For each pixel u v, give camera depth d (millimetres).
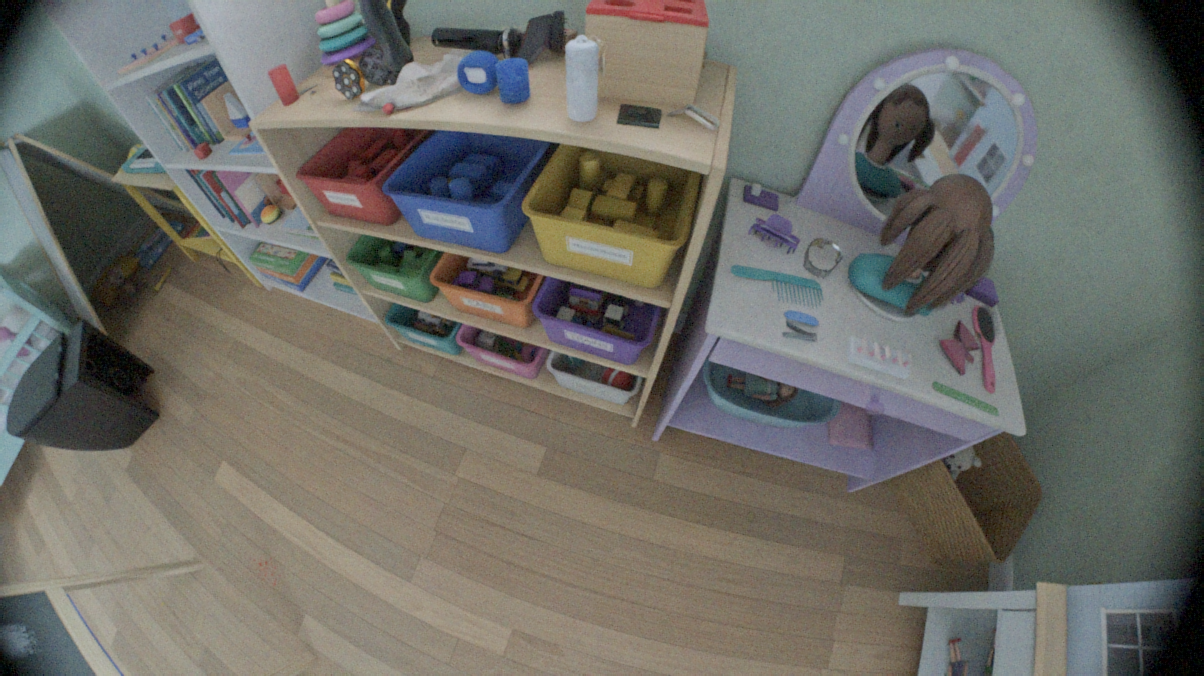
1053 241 483
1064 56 263
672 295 627
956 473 875
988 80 335
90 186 1242
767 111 595
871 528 946
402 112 446
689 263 516
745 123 633
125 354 1026
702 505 1011
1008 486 814
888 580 864
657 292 630
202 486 972
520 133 419
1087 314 540
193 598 787
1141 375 486
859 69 459
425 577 909
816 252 631
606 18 354
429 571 917
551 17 450
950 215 374
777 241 610
